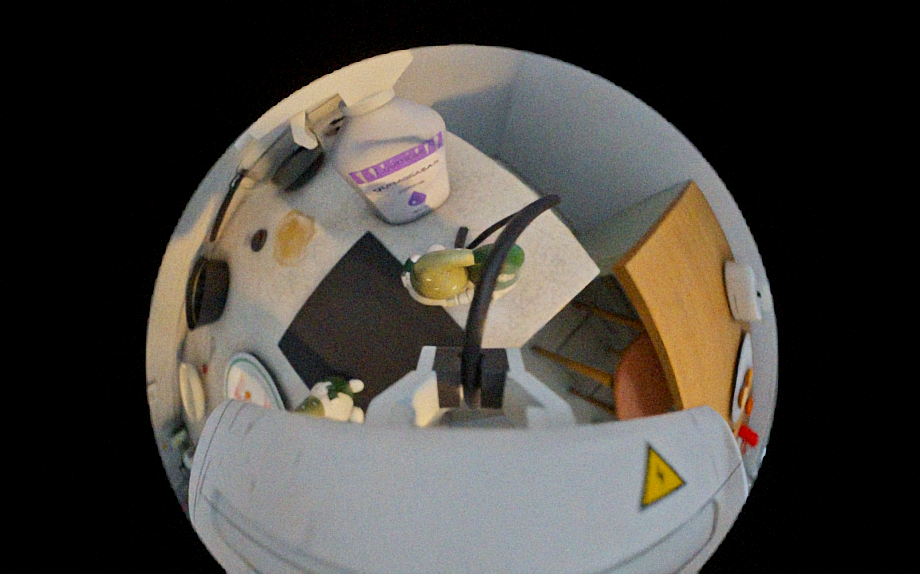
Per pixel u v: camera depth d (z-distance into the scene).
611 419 1.291
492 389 0.091
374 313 0.288
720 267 0.243
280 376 0.306
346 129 0.081
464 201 0.265
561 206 1.030
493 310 0.292
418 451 0.050
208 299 0.215
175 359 0.253
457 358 0.092
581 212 0.932
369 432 0.055
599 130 0.367
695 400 0.299
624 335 1.196
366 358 0.299
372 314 0.289
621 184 0.546
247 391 0.302
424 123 0.101
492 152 0.949
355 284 0.281
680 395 0.300
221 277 0.241
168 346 0.198
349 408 0.274
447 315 0.290
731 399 0.306
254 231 0.257
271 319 0.290
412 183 0.177
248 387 0.303
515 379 0.082
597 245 0.510
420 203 0.227
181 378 0.244
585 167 0.626
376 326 0.291
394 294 0.284
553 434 0.054
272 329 0.293
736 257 0.213
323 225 0.266
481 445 0.052
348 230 0.270
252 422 0.052
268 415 0.055
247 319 0.288
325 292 0.282
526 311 0.292
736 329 0.269
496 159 1.008
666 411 0.585
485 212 0.268
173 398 0.272
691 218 0.228
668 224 0.239
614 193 0.625
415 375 0.084
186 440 0.362
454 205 0.266
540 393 0.076
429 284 0.168
